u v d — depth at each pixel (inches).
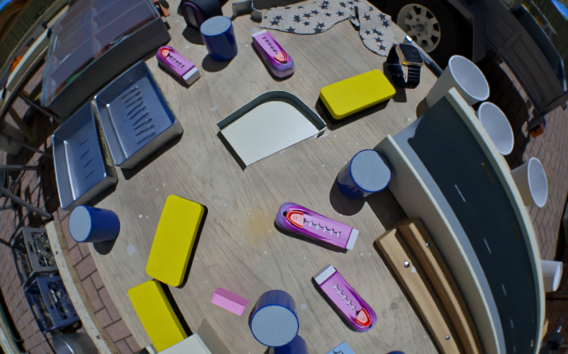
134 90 12.78
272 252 10.89
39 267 33.87
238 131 12.15
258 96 11.81
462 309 8.34
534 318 6.48
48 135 50.54
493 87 54.02
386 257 10.54
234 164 11.82
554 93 21.02
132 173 11.74
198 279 10.58
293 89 12.78
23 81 19.83
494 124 9.76
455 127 9.37
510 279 8.85
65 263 40.06
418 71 10.92
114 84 11.86
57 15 22.22
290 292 10.47
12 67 17.04
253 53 13.40
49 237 40.70
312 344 9.87
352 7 14.37
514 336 8.13
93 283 41.99
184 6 11.62
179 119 12.42
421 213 9.17
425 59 13.19
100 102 11.94
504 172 7.40
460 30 34.05
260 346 9.85
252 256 10.85
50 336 36.49
